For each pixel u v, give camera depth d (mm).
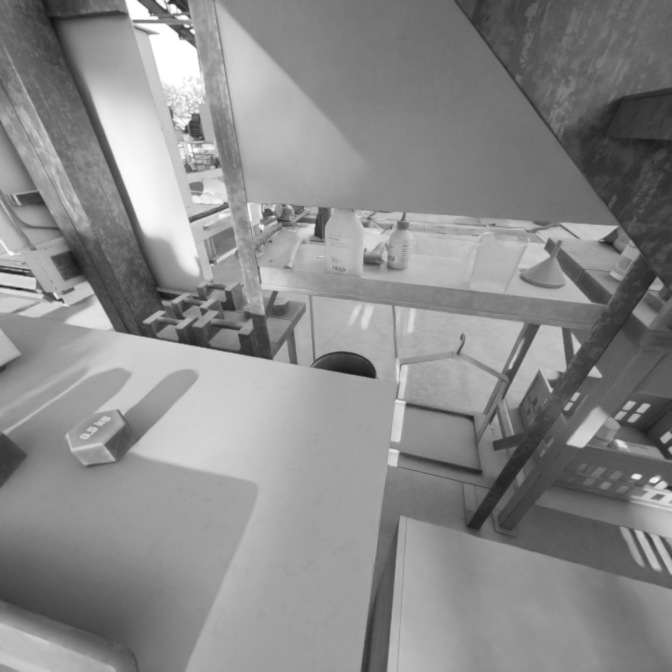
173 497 287
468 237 3805
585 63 291
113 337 504
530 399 1124
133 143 936
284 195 531
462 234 3908
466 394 1541
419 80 397
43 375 426
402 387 1580
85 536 259
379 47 389
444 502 1094
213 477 303
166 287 1260
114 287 1080
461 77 385
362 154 464
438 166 448
